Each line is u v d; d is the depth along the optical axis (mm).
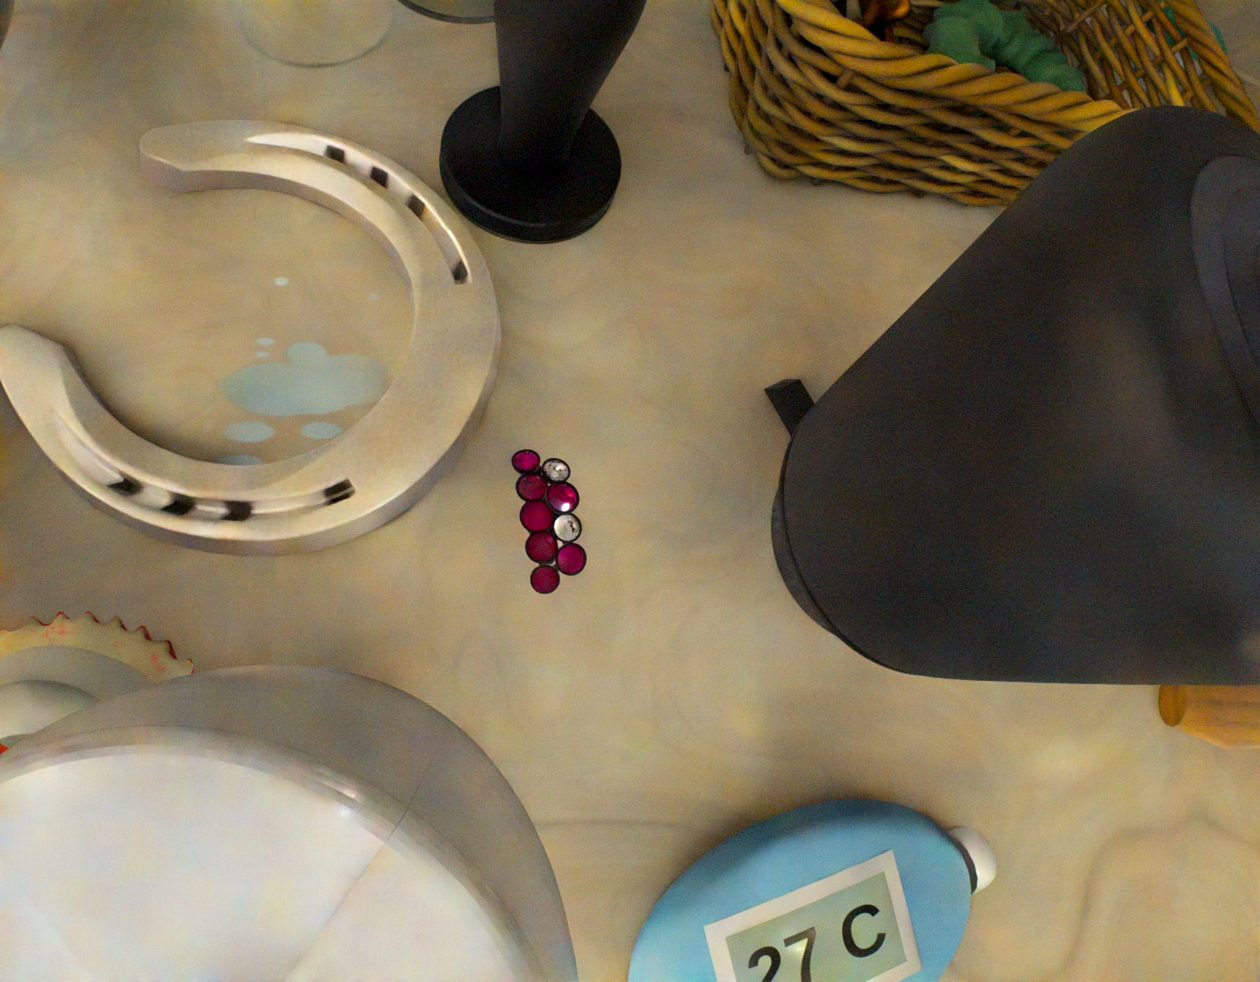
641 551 202
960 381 111
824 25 179
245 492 175
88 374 185
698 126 253
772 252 242
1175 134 93
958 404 111
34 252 191
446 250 211
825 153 230
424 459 186
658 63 259
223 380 192
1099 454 86
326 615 180
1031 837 199
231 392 192
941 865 169
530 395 209
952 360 113
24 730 110
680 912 158
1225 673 90
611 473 207
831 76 232
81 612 168
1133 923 197
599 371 216
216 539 171
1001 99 189
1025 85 189
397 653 181
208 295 199
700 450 215
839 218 254
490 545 194
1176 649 91
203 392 190
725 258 237
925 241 260
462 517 195
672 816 182
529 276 221
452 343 197
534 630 190
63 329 187
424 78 236
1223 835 213
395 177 210
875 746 198
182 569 176
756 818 186
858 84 195
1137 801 210
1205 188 90
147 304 194
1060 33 303
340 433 194
